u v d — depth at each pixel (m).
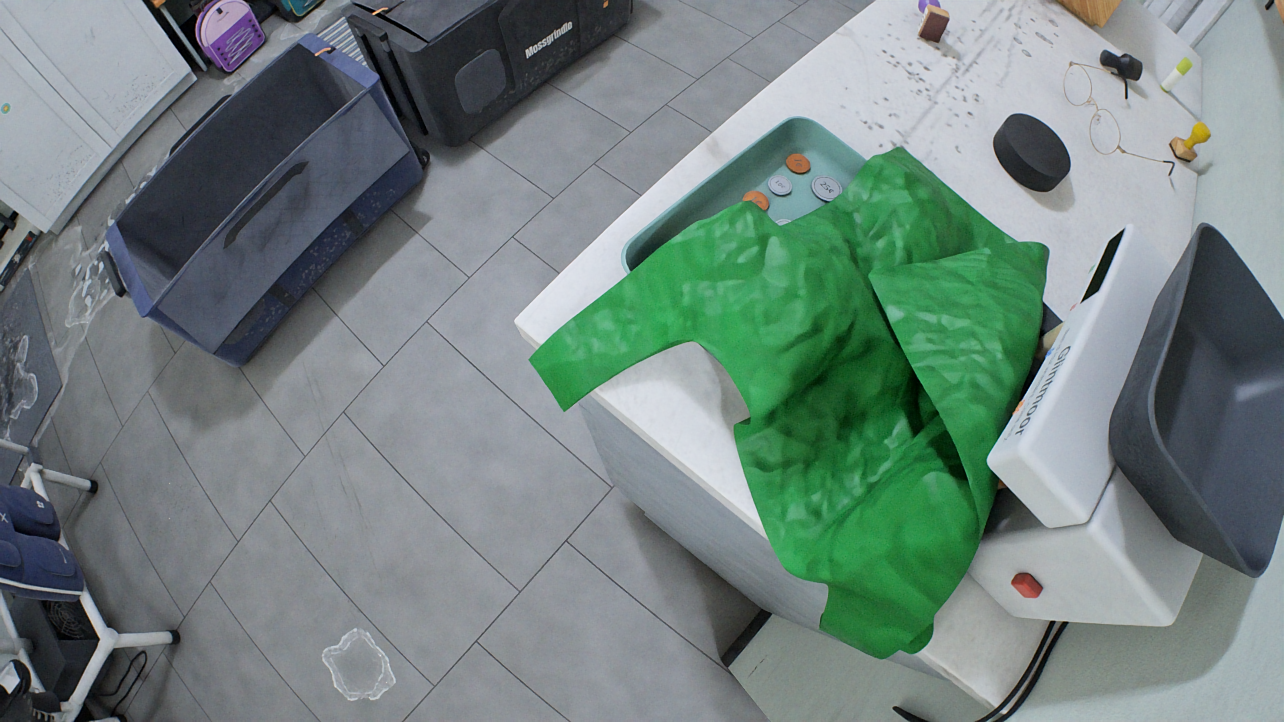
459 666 1.100
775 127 0.400
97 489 1.147
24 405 1.196
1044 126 0.423
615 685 1.104
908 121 0.443
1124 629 0.257
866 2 1.784
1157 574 0.187
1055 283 0.401
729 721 1.085
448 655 1.106
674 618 1.152
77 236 1.411
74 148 1.258
